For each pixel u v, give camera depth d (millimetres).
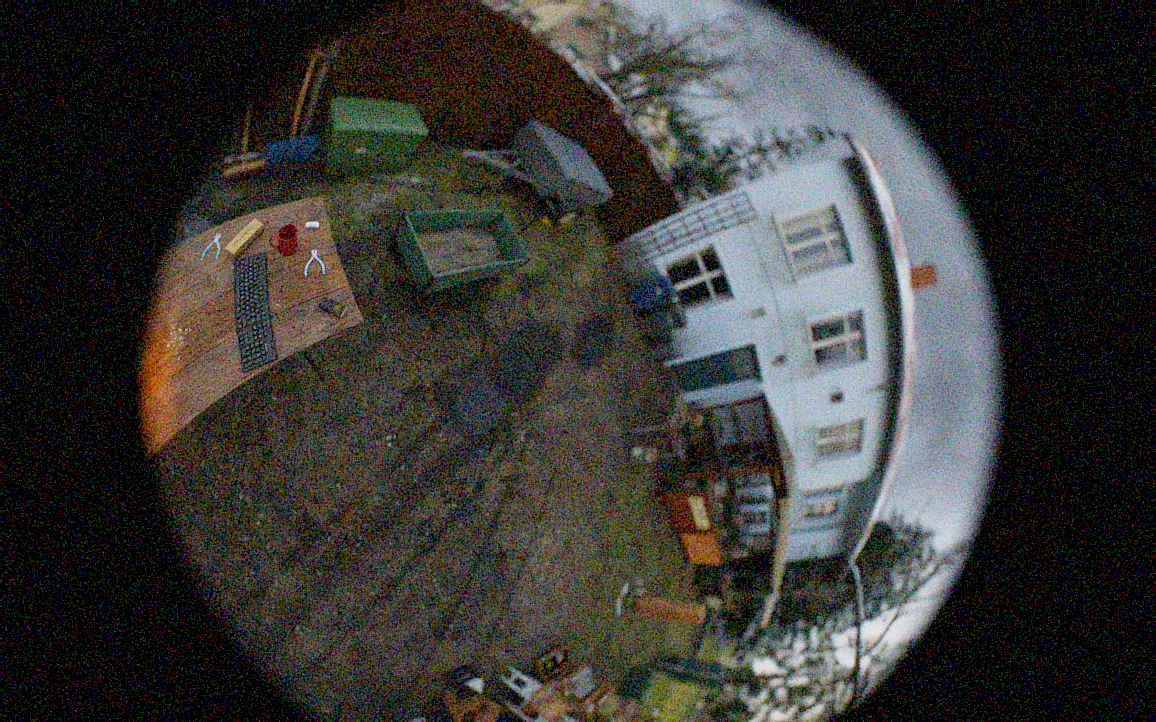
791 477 2535
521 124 2270
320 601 675
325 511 927
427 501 1441
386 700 554
